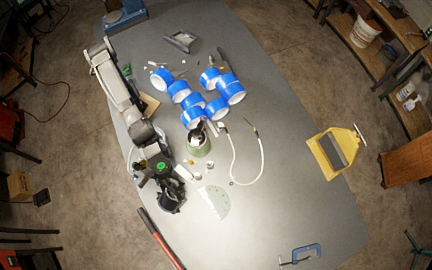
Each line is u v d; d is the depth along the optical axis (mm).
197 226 820
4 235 1148
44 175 1718
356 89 2007
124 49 1114
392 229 1500
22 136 1819
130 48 1114
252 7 2383
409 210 1544
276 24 2285
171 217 831
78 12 2498
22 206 1588
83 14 2466
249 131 949
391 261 1376
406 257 1358
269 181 877
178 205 811
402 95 1711
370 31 1727
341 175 876
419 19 1337
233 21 1169
